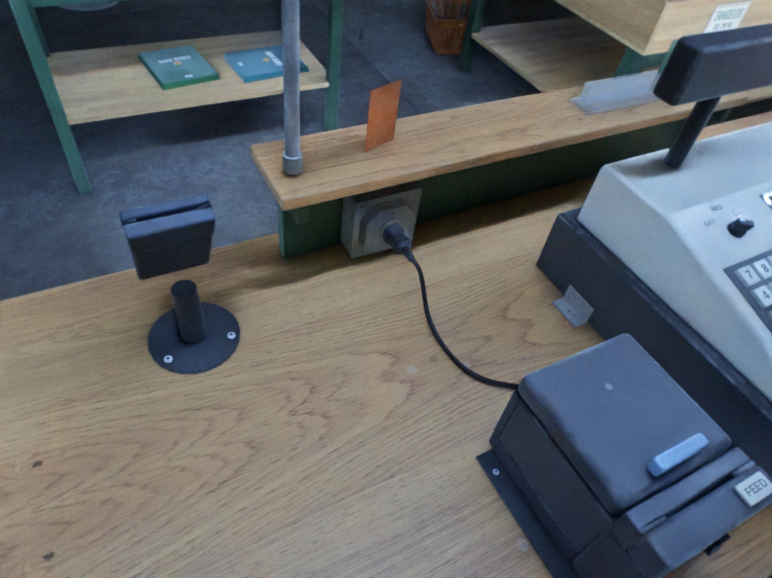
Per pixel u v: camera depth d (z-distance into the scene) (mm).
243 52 2440
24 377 630
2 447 574
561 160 949
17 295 1845
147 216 529
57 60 2267
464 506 585
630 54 2291
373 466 604
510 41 3128
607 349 568
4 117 2503
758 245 645
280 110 2794
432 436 636
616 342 576
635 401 528
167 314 705
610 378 543
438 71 3270
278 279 773
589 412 514
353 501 576
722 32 583
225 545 534
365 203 743
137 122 2589
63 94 2104
